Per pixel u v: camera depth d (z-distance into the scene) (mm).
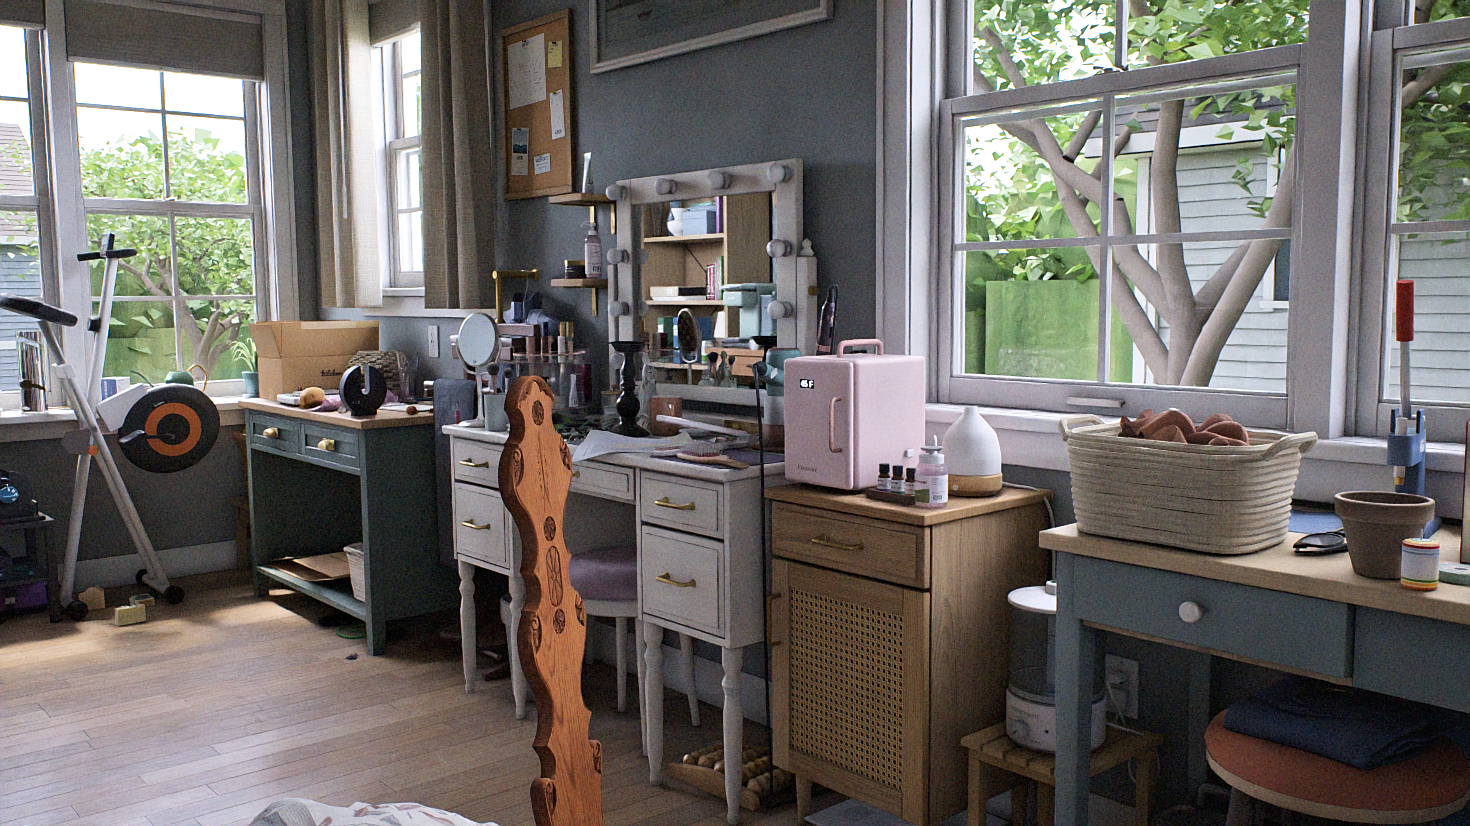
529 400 1734
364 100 4498
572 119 3612
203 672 3610
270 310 5096
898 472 2290
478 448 3216
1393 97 1984
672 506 2538
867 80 2732
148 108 4786
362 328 4456
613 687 3440
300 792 2731
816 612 2404
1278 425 2160
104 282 4366
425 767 2870
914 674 2210
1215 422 1792
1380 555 1512
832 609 2369
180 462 4552
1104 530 1784
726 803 2653
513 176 3884
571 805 1776
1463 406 1938
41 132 4540
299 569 4408
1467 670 1436
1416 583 1463
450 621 4149
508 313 3794
